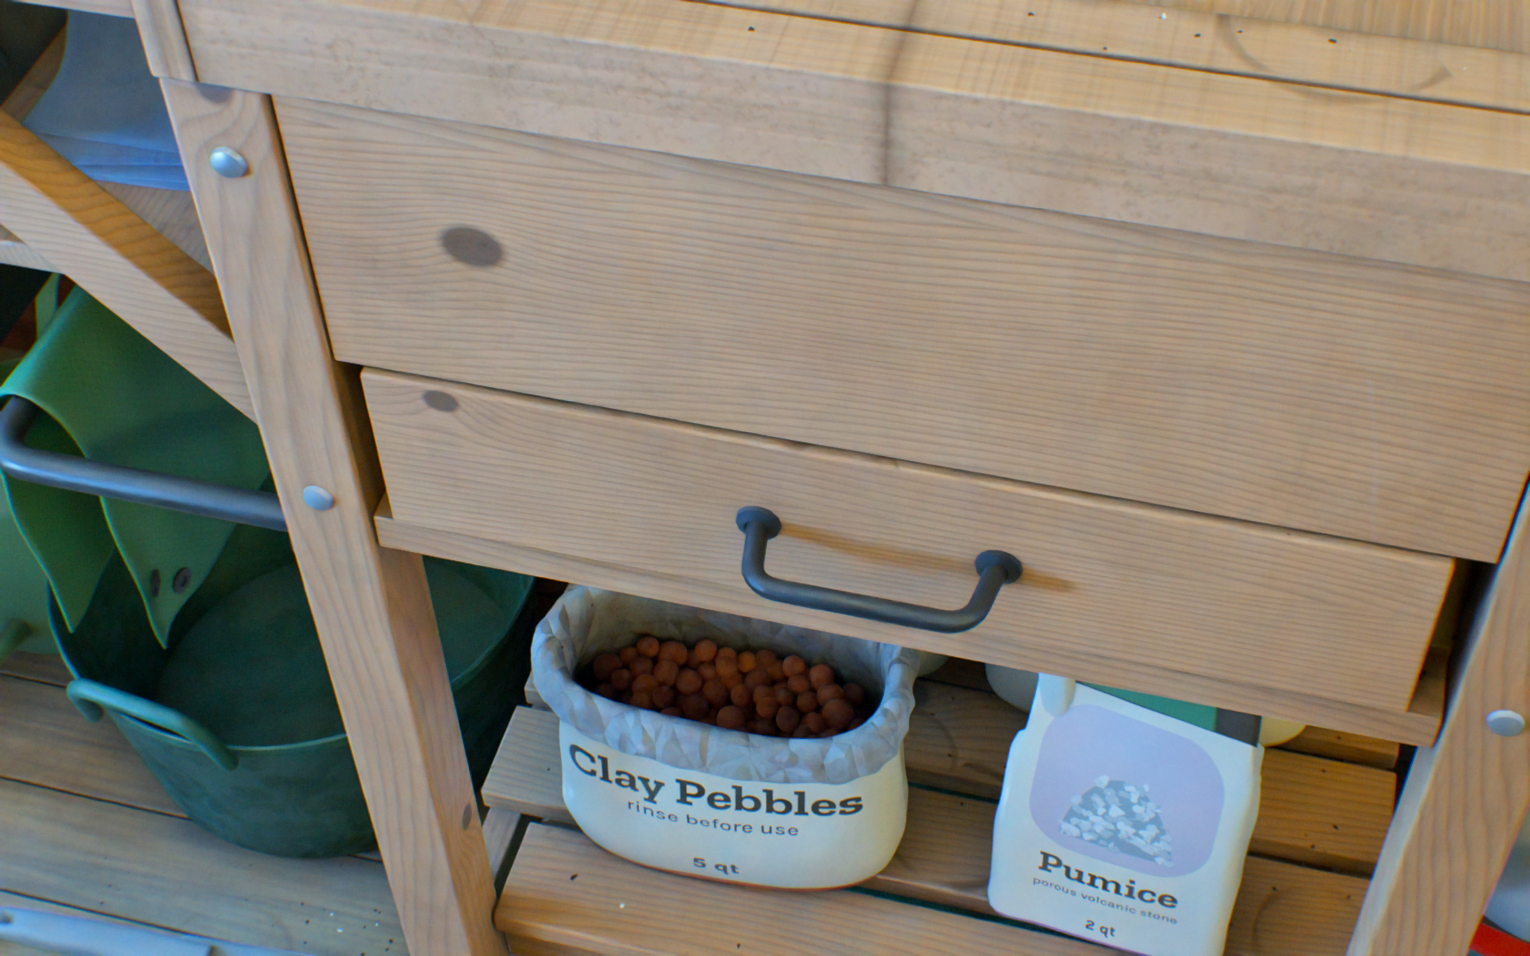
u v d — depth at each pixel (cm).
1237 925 119.3
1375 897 96.2
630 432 83.6
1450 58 67.7
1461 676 81.6
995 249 72.3
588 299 79.2
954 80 67.8
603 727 111.0
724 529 86.4
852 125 69.5
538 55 70.8
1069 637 85.6
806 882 119.8
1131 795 108.9
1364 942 97.3
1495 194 65.0
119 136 102.2
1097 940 118.2
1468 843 88.5
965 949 118.8
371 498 92.4
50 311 155.8
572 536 89.3
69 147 101.9
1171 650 84.5
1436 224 66.3
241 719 154.9
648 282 77.7
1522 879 135.1
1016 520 81.4
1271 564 79.5
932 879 121.8
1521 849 132.8
